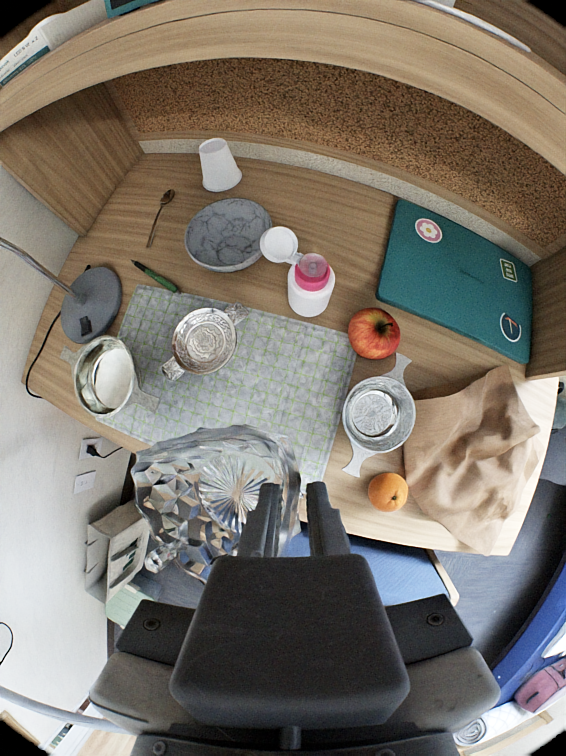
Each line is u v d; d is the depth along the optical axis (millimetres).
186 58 89
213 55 88
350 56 79
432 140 280
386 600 322
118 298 417
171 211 448
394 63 75
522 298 406
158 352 415
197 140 430
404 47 61
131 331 420
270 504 132
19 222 289
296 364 411
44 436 534
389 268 410
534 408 403
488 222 389
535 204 279
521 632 679
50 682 316
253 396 407
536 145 78
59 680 381
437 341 417
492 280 409
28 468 479
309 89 259
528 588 1019
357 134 326
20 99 73
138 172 464
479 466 377
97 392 388
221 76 248
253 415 404
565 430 803
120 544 794
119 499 1018
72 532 688
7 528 386
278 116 327
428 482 378
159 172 462
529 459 380
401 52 65
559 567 731
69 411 410
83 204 396
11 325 364
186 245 369
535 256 401
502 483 343
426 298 405
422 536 385
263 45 80
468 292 406
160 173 461
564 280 319
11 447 417
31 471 491
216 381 410
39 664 318
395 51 66
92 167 361
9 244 210
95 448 778
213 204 379
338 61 85
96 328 407
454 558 1076
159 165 464
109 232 447
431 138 277
